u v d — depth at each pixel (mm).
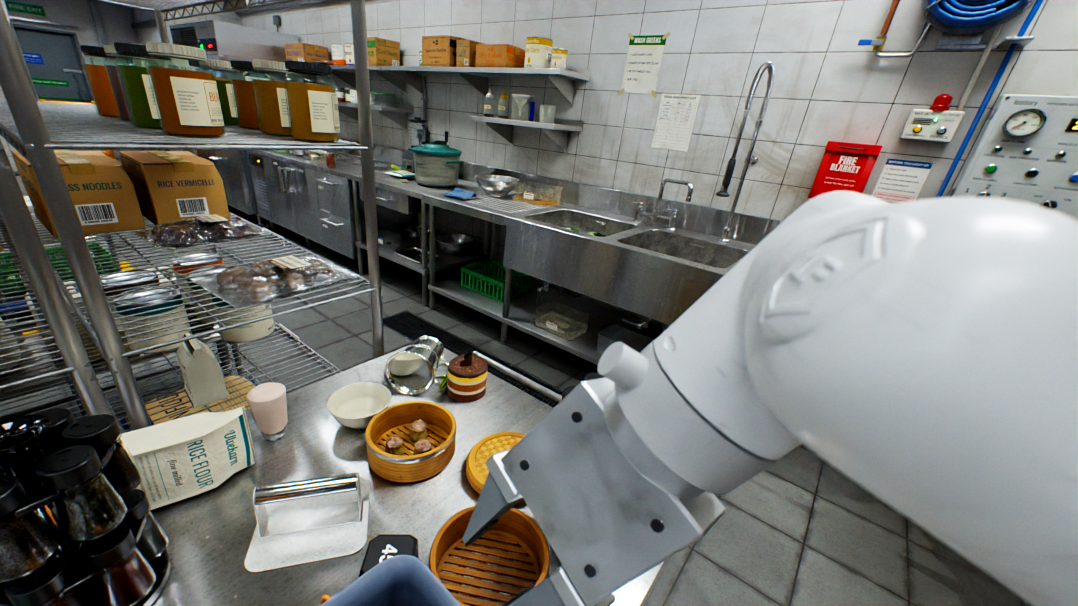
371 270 999
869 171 1818
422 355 910
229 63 1011
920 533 1628
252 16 4785
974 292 72
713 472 176
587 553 218
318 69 809
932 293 75
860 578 1437
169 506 631
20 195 551
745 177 2179
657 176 2458
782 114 2010
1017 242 74
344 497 668
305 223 3863
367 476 713
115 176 1182
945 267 76
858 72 1807
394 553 536
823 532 1594
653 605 1297
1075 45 1451
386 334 2675
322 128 843
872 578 1441
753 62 2025
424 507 667
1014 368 68
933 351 72
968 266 74
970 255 75
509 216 2323
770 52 1974
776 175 2093
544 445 241
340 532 613
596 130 2612
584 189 2749
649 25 2262
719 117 2177
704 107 2208
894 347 76
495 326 2905
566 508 228
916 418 76
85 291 627
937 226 85
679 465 178
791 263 128
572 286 2204
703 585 1367
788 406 97
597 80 2521
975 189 1599
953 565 1513
